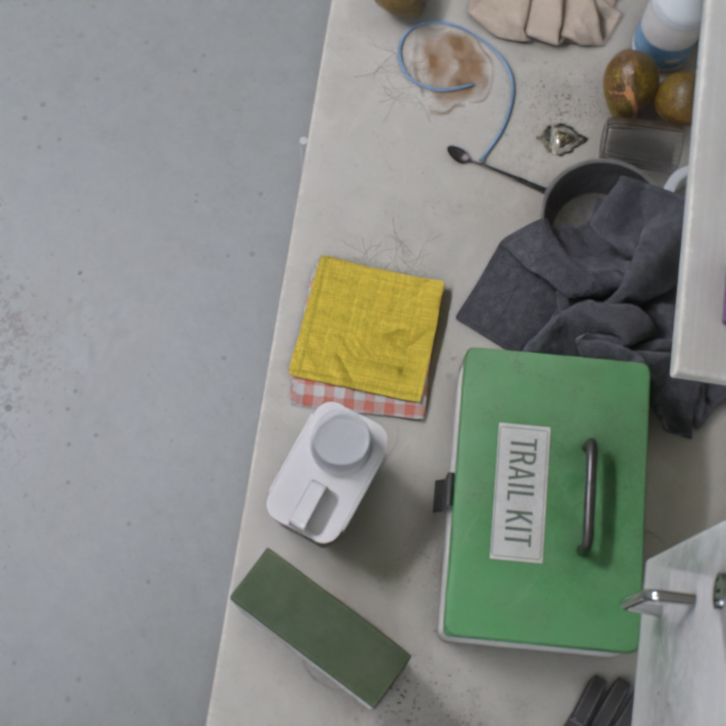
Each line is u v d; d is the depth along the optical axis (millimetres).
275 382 1724
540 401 1591
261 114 2811
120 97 2814
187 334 2679
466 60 1852
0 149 2777
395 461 1700
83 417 2629
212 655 2512
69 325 2679
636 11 1879
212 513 2583
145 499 2588
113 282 2705
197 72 2834
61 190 2756
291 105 2818
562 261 1707
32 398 2637
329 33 1860
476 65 1851
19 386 2643
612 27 1869
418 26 1864
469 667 1633
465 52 1856
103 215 2743
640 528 1553
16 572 2545
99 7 2870
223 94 2821
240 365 2664
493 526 1549
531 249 1725
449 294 1761
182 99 2816
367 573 1661
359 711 1616
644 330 1681
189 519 2579
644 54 1770
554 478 1566
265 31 2863
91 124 2797
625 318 1671
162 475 2601
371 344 1726
